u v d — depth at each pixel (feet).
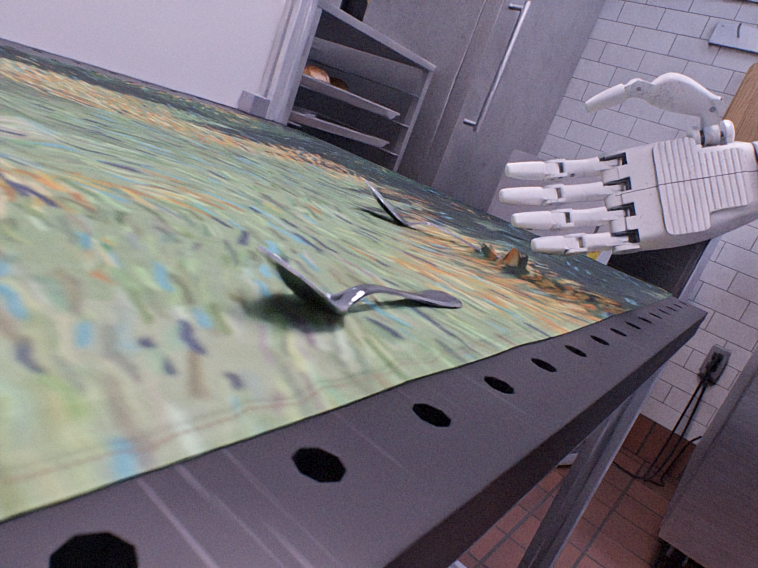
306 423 0.455
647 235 1.325
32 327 0.438
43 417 0.350
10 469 0.304
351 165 2.585
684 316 1.857
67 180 0.825
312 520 0.354
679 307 2.034
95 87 1.930
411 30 5.737
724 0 6.142
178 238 0.760
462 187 6.150
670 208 1.301
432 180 5.645
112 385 0.405
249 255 0.801
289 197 1.281
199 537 0.310
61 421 0.352
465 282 1.140
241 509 0.341
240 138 2.043
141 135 1.385
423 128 5.681
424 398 0.576
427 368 0.646
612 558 4.615
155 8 2.765
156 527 0.306
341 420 0.478
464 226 1.976
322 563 0.324
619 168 1.374
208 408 0.421
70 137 1.091
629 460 6.574
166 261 0.666
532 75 6.216
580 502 2.378
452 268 1.224
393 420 0.510
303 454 0.427
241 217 0.985
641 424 6.735
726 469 4.052
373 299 0.816
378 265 1.014
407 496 0.412
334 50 6.334
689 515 4.198
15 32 2.371
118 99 1.853
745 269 6.088
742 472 3.995
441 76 5.548
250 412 0.436
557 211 1.385
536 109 6.666
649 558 4.808
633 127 6.711
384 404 0.533
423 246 1.344
